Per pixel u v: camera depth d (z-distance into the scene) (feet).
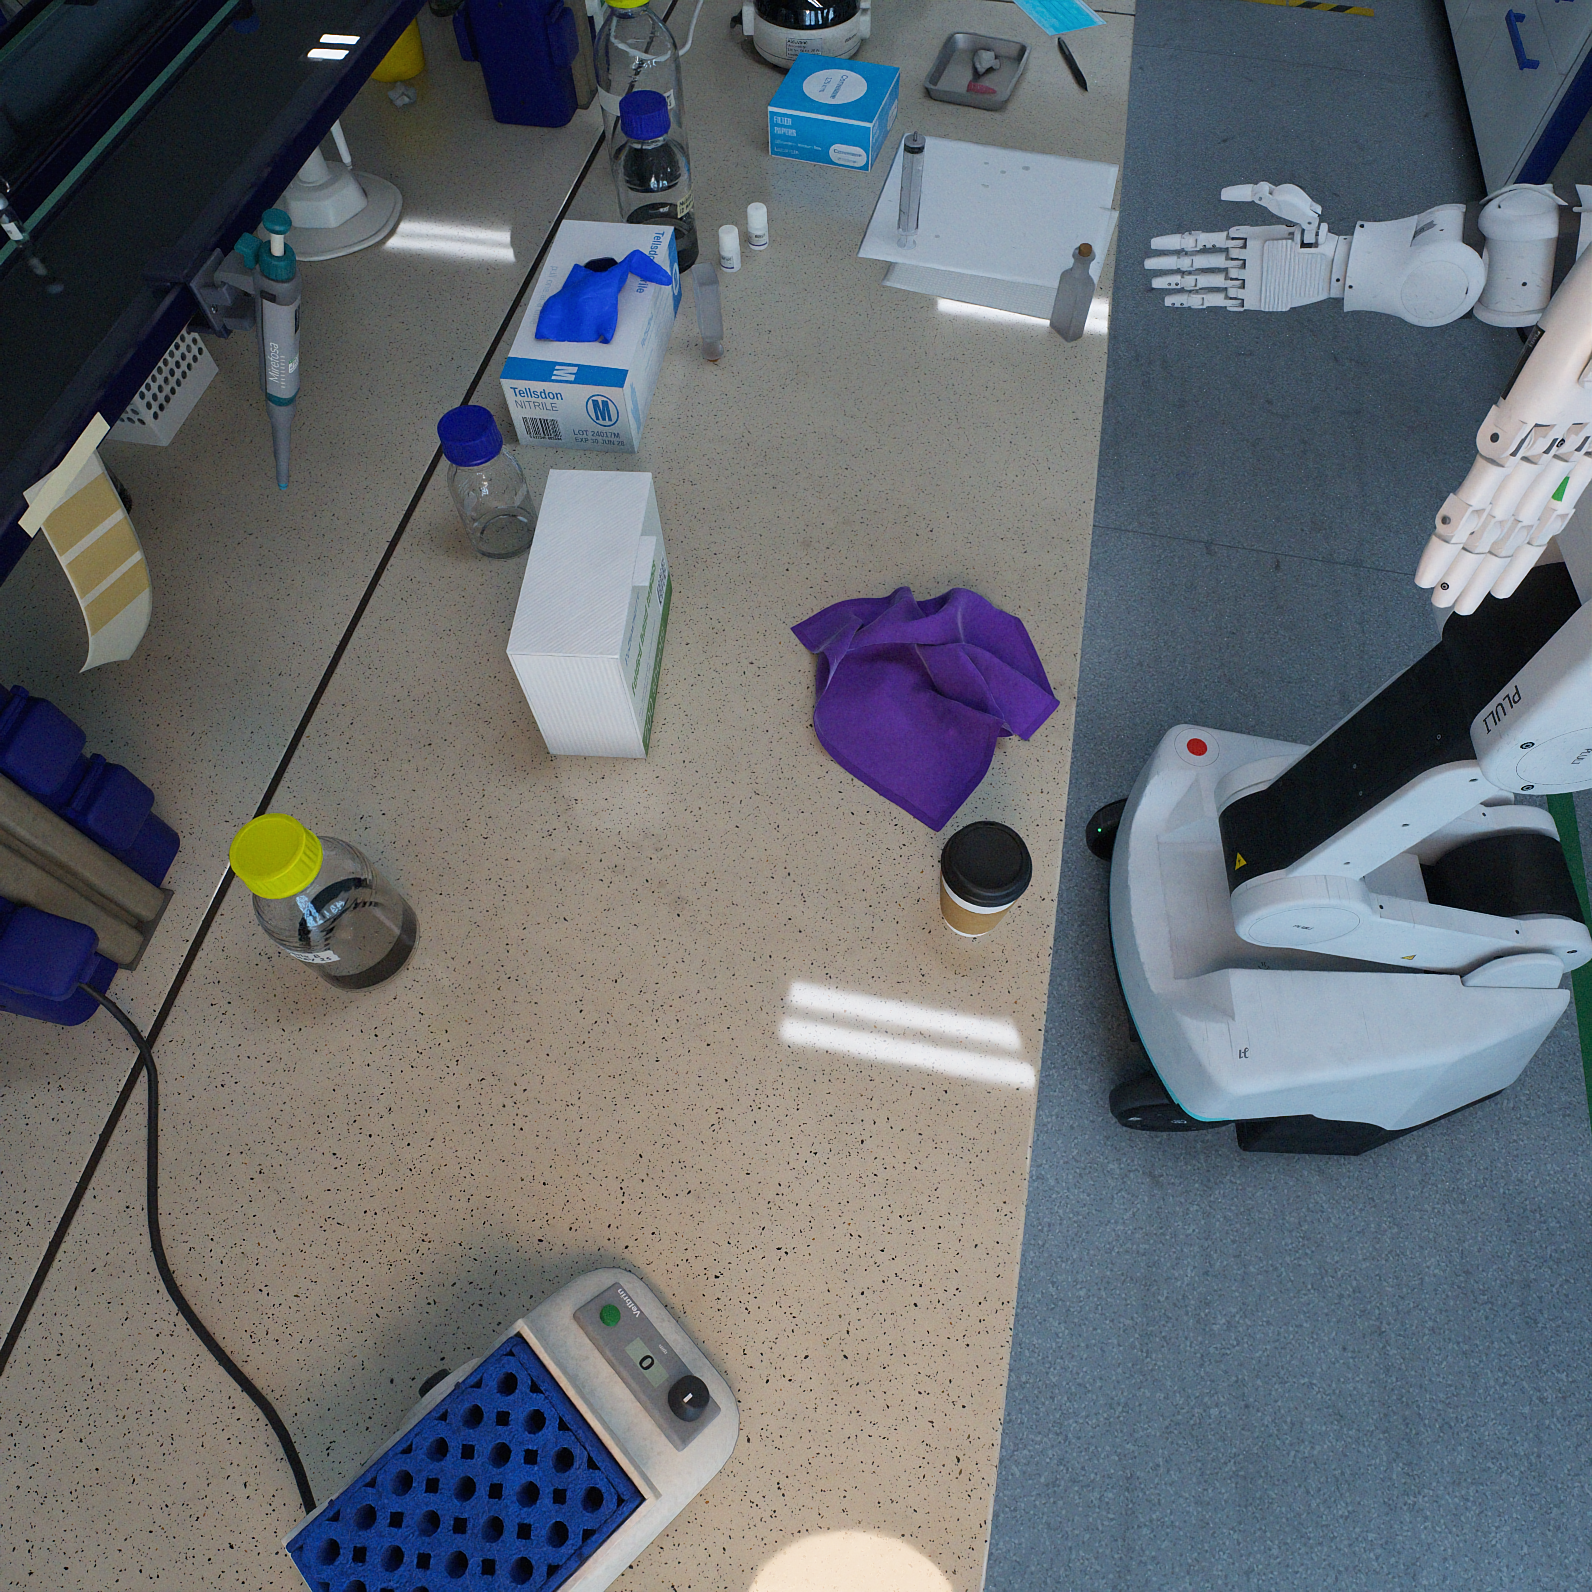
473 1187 2.467
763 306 3.929
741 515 3.439
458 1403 1.848
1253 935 4.234
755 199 4.246
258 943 2.760
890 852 2.864
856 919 2.775
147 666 3.186
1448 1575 4.442
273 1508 2.162
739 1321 2.328
